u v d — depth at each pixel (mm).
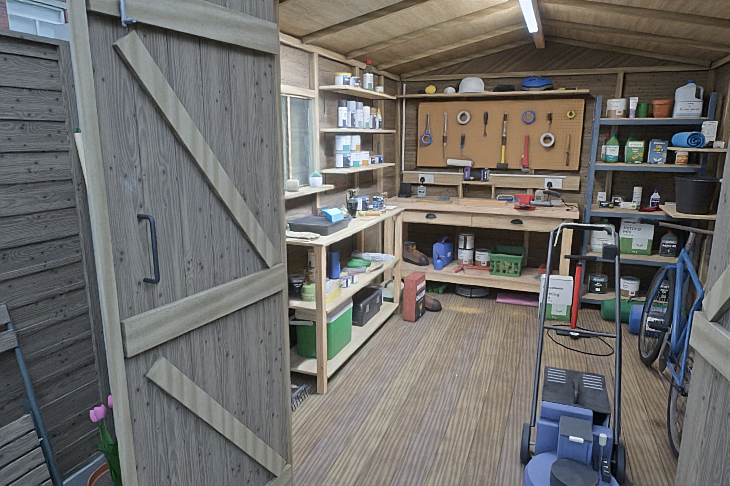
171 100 1186
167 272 1250
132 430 1204
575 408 2082
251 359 1586
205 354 1399
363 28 3057
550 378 2343
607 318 3924
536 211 3969
